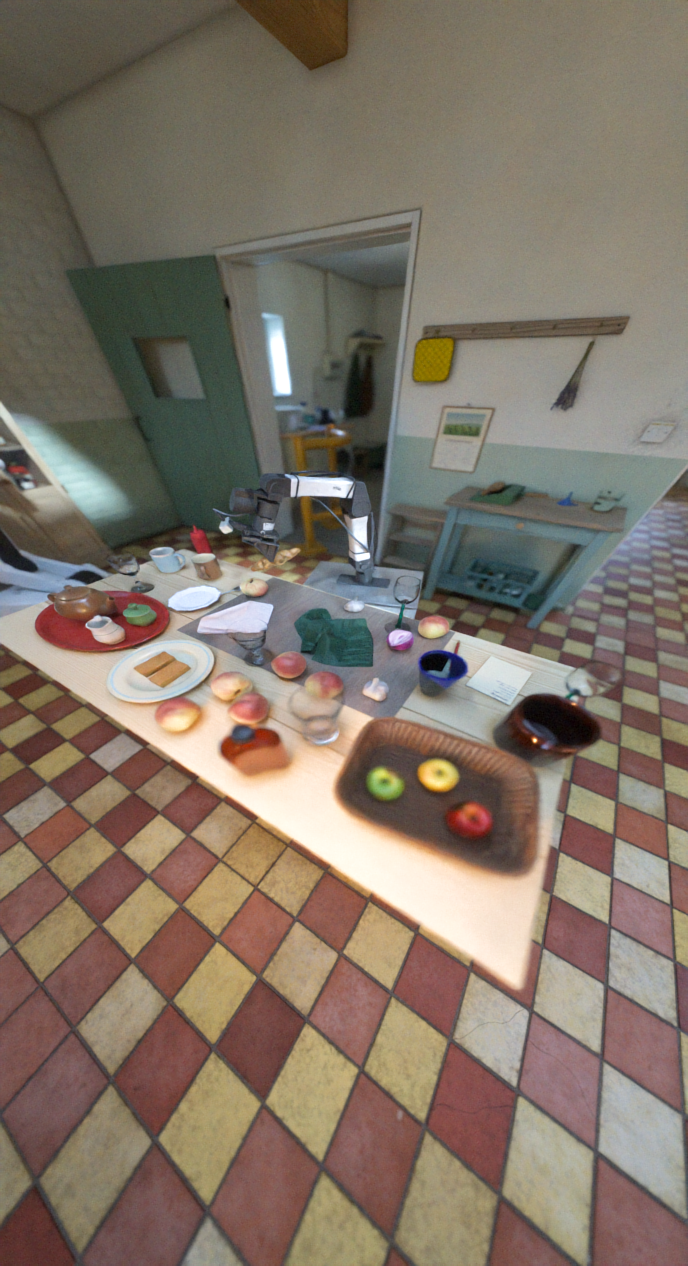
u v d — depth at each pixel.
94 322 2.060
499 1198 0.627
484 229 1.197
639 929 0.932
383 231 1.351
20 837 1.108
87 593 0.902
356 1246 0.591
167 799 1.207
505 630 2.019
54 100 1.497
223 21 1.141
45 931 0.920
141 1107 0.701
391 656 0.845
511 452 1.666
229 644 0.879
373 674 0.794
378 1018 0.800
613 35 0.866
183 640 0.861
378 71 1.068
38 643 0.878
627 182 1.003
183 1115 0.694
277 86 1.186
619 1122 0.691
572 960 0.882
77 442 2.352
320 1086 0.723
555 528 1.544
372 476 5.033
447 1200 0.624
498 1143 0.671
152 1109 0.699
